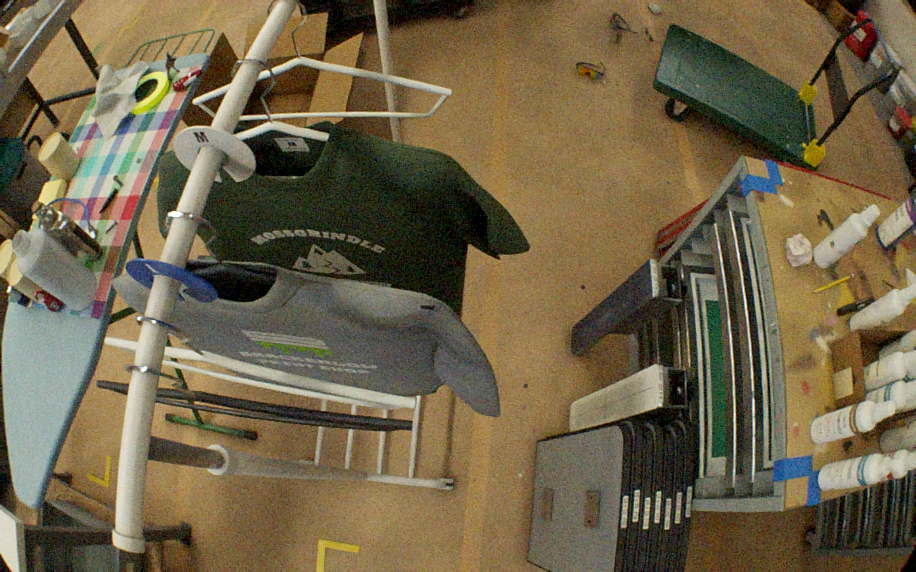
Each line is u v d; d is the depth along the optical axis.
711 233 1.002
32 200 1.656
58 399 0.630
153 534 1.076
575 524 1.071
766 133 1.736
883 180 1.984
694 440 0.990
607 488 0.967
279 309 0.504
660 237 1.745
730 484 0.771
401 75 2.087
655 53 2.217
